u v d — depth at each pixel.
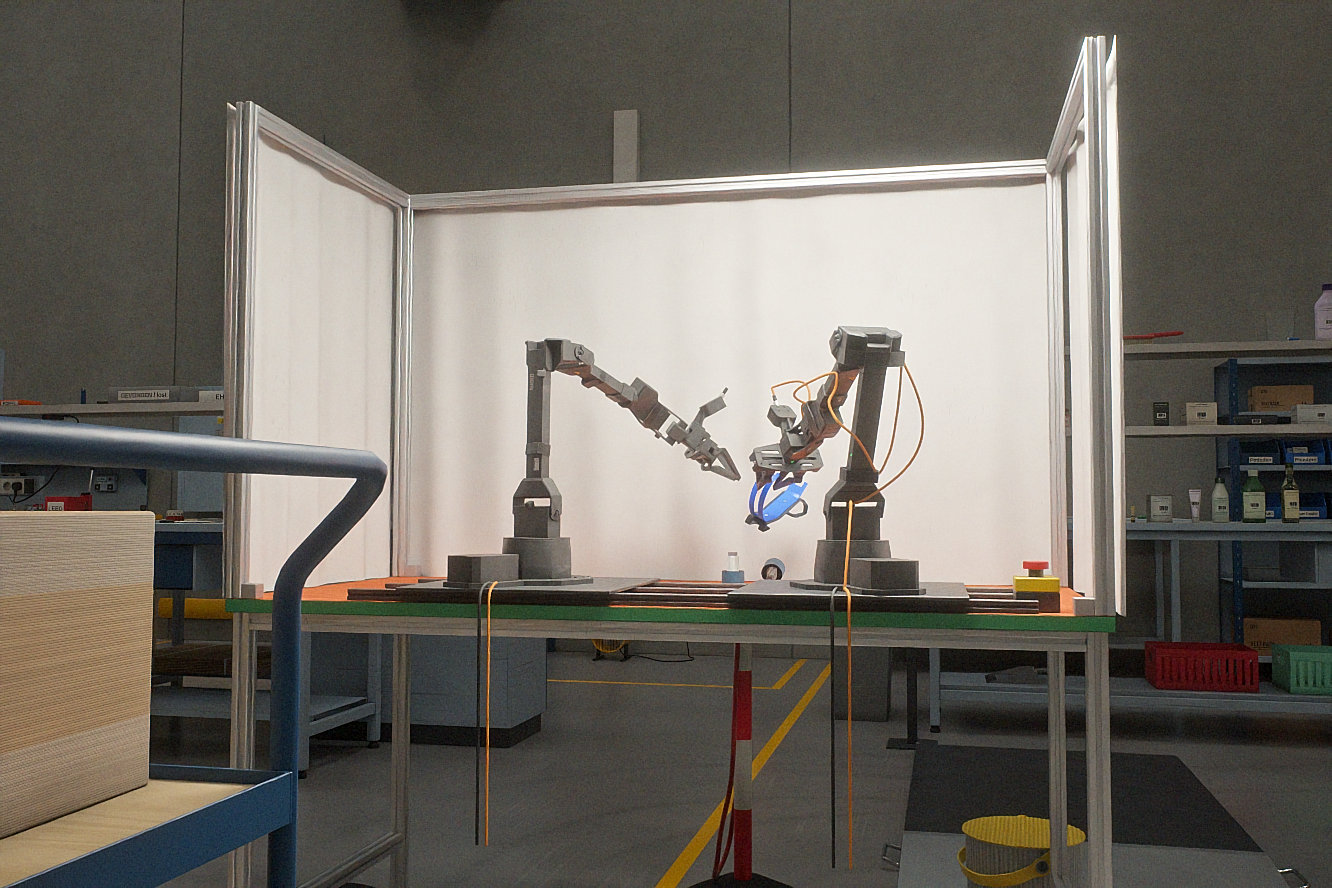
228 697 4.856
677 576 2.759
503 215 2.878
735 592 1.981
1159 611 7.170
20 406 5.089
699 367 2.762
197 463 0.784
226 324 2.213
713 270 2.770
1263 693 5.018
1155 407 5.170
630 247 2.812
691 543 2.744
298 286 2.476
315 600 2.140
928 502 2.646
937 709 5.212
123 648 1.033
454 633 2.091
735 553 2.476
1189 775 4.186
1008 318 2.623
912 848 3.323
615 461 2.784
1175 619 6.645
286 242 2.422
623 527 2.775
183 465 0.772
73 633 0.972
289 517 2.440
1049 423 2.569
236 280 2.206
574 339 2.831
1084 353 2.279
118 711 1.026
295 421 2.463
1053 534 2.536
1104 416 1.874
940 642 1.917
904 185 2.688
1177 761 4.416
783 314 2.732
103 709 1.007
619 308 2.807
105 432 0.699
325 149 2.492
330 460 0.948
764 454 2.388
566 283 2.844
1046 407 2.596
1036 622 1.878
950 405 2.638
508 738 4.859
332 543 1.081
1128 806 3.751
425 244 2.920
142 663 1.059
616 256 2.816
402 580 2.709
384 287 2.842
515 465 2.842
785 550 2.698
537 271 2.863
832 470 2.679
